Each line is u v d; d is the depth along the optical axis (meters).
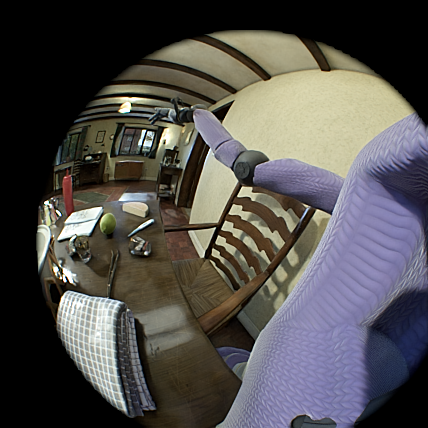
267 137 0.583
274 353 0.102
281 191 0.216
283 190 0.210
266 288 0.694
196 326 0.173
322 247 0.110
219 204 1.001
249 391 0.067
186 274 0.593
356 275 0.066
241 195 0.794
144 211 0.337
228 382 0.101
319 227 0.460
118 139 1.218
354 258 0.069
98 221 0.193
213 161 1.072
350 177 0.074
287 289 0.591
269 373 0.077
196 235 1.438
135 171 2.250
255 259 0.548
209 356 0.134
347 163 0.319
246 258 0.586
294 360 0.075
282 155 0.538
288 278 0.586
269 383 0.063
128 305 0.127
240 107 0.721
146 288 0.178
